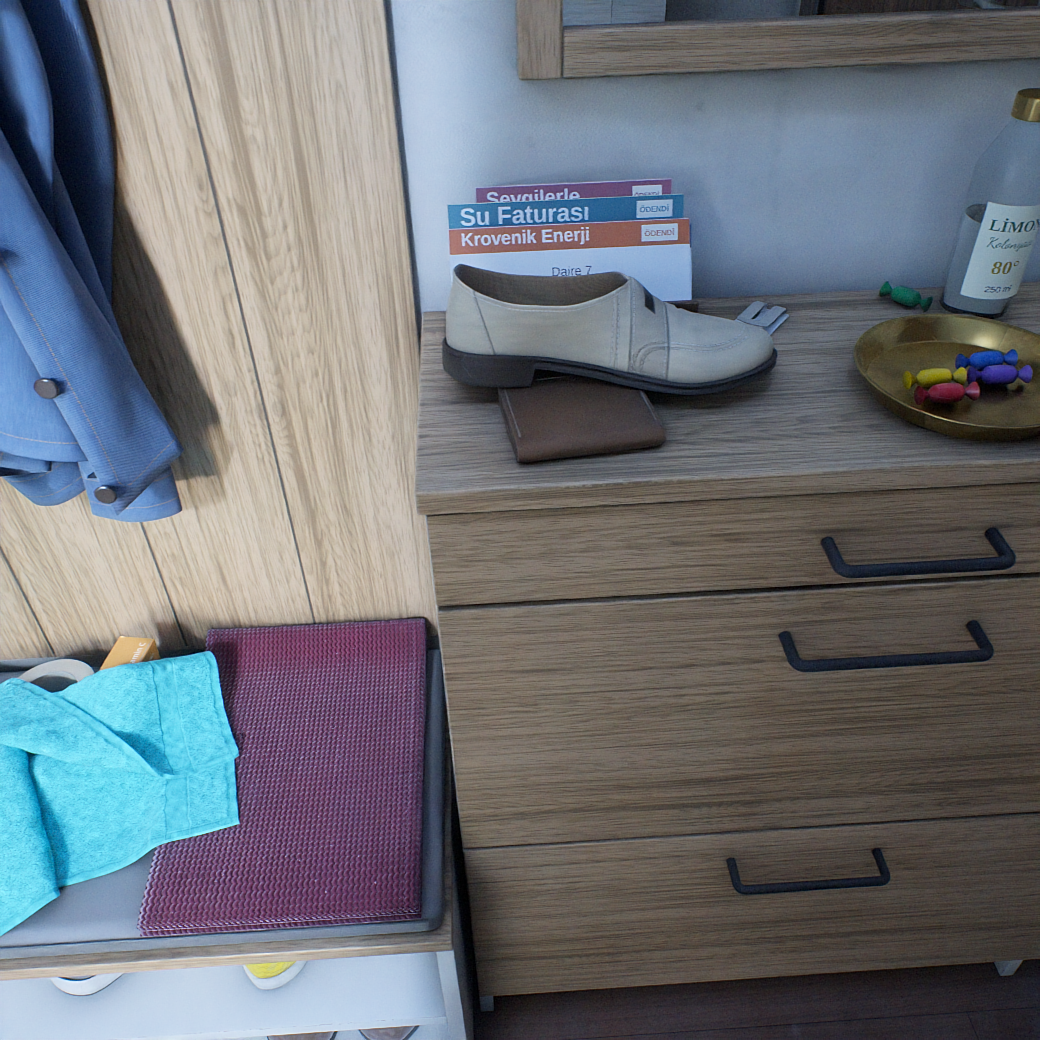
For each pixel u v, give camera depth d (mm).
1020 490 680
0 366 673
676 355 689
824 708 834
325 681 1054
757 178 807
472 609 730
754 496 662
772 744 864
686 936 1101
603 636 756
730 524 686
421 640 1083
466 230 749
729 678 799
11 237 635
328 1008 1016
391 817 916
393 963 1053
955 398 697
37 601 1055
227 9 685
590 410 686
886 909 1085
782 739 860
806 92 764
